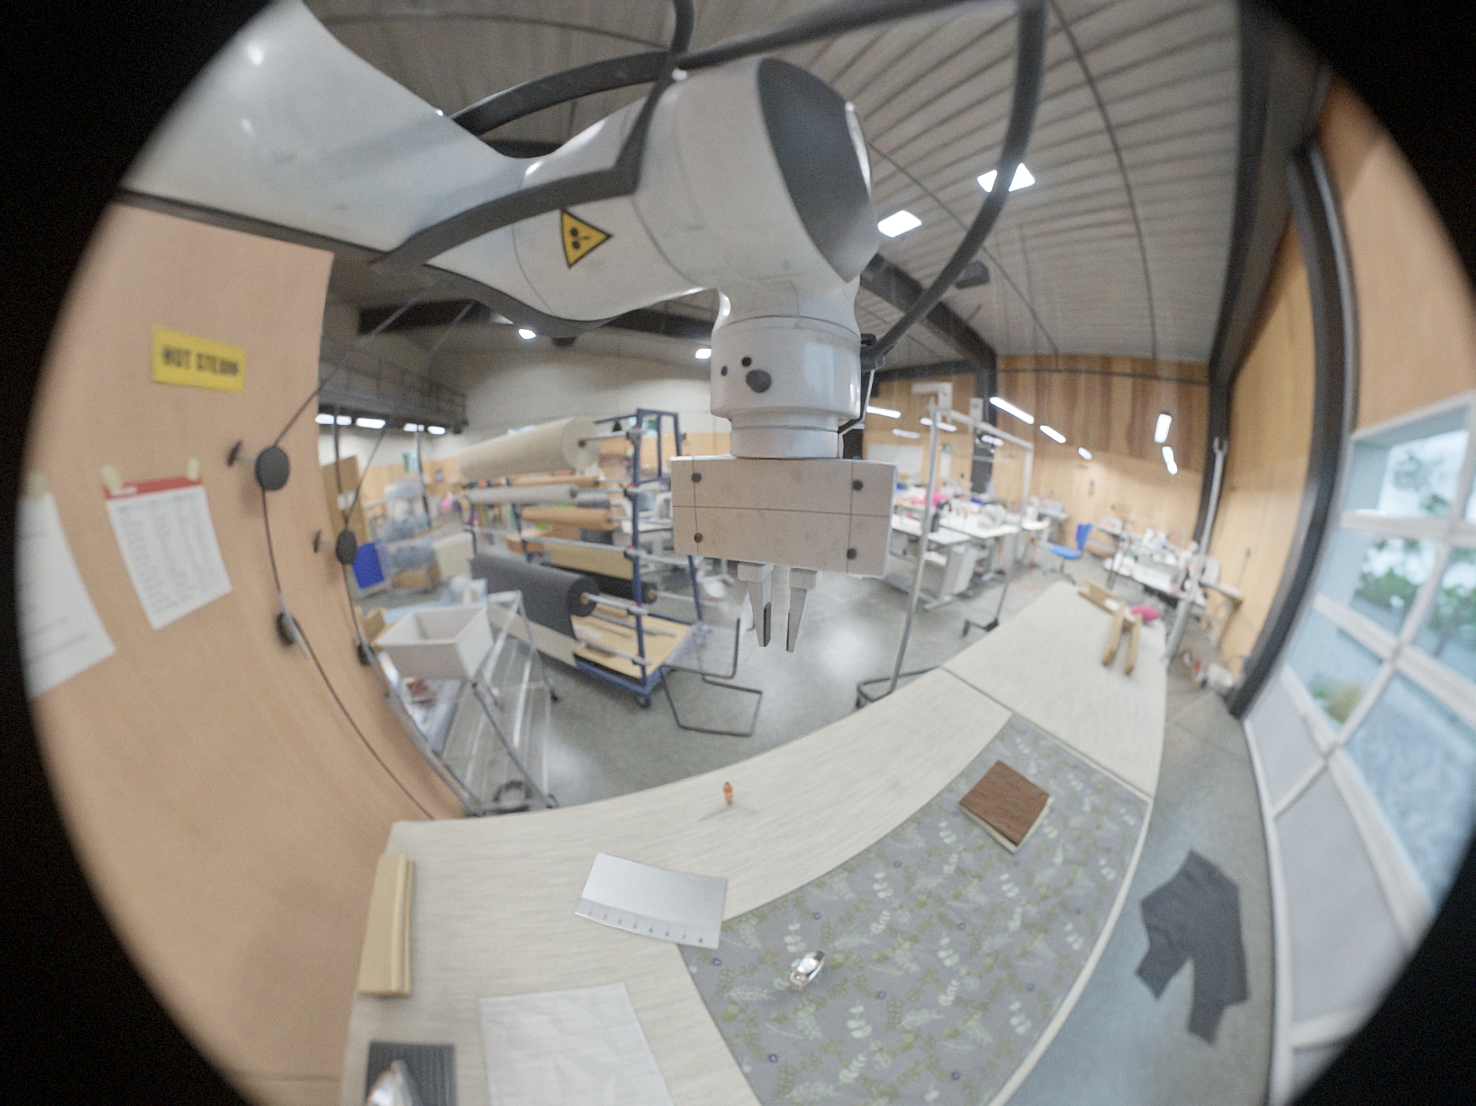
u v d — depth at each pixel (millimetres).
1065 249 2213
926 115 1106
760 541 189
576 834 404
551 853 352
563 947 201
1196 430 2713
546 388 10847
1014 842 355
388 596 2718
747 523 188
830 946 257
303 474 317
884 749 648
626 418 1658
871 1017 141
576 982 156
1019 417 6691
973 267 3273
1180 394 2812
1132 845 237
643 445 13810
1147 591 1882
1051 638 1024
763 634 231
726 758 1520
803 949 256
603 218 60
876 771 592
